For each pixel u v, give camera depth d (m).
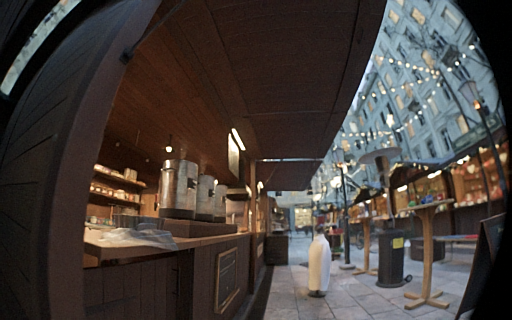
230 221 6.776
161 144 3.135
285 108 1.545
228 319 1.387
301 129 1.848
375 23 0.585
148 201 3.473
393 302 1.171
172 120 2.390
